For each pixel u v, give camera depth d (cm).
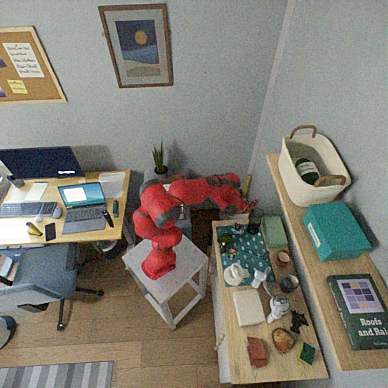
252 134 204.4
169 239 123.5
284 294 139.3
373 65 82.0
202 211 282.4
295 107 140.3
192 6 133.5
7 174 226.7
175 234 123.8
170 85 166.2
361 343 68.7
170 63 154.9
